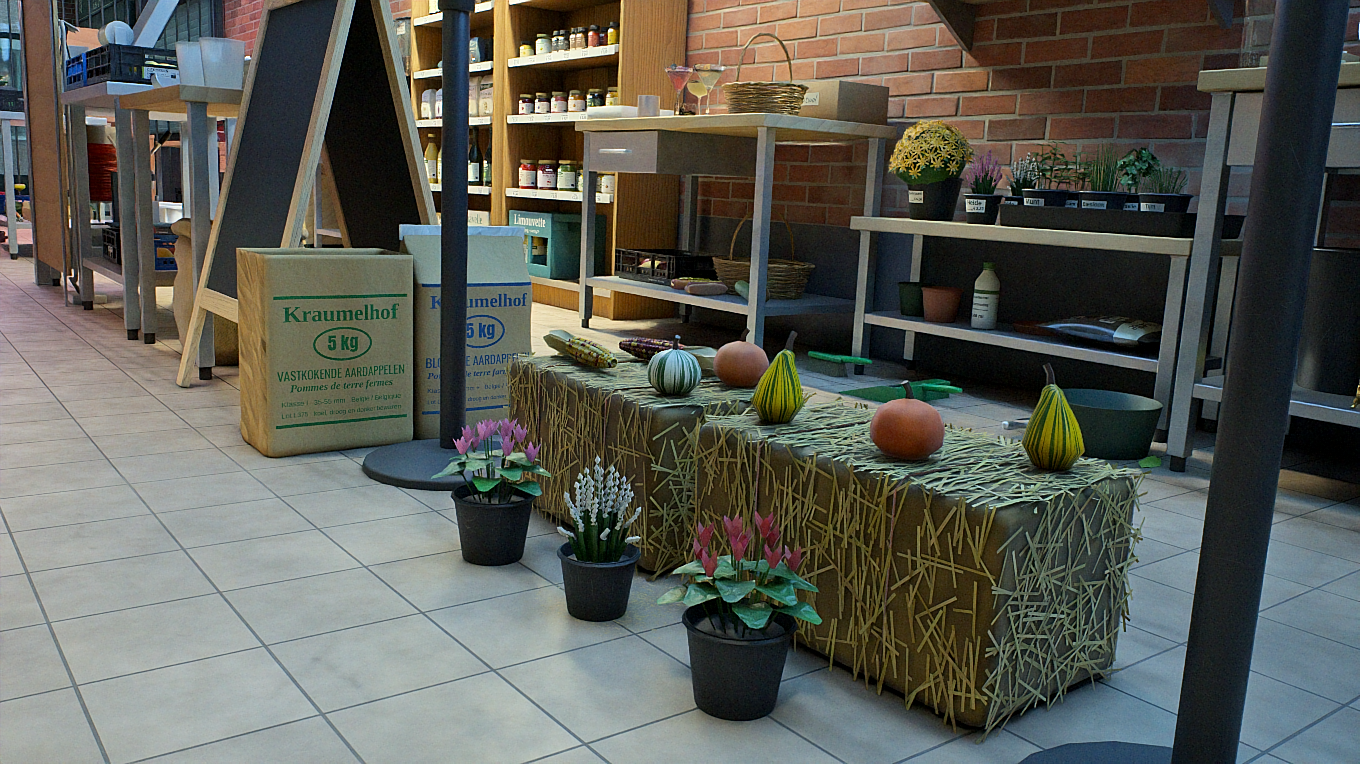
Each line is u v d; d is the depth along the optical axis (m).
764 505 1.367
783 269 3.648
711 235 4.508
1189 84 2.868
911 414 1.254
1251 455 0.870
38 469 1.977
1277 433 0.868
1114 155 2.770
